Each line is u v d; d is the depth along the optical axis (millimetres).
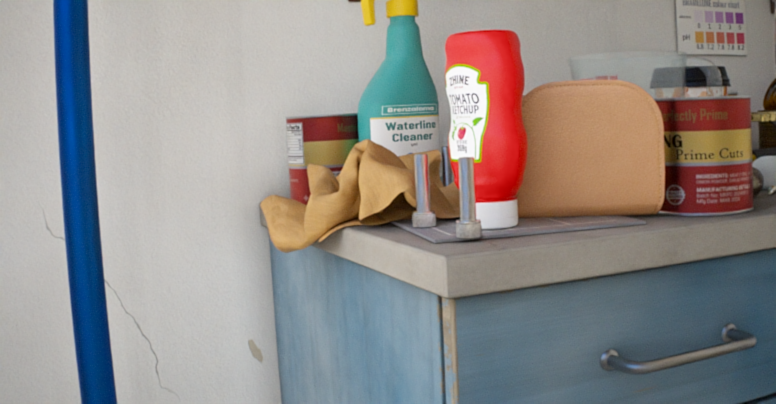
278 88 1067
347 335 825
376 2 1108
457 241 656
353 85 1104
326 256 864
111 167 997
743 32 1343
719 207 716
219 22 1034
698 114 711
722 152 712
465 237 645
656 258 661
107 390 736
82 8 749
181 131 1026
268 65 1061
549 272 624
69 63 739
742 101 716
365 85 1110
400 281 692
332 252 814
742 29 1342
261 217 1058
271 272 1080
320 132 958
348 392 838
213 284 1054
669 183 735
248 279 1070
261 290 1077
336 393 874
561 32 1215
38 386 980
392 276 684
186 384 1048
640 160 718
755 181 829
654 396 690
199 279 1047
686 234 671
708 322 707
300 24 1072
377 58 1114
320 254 882
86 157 742
